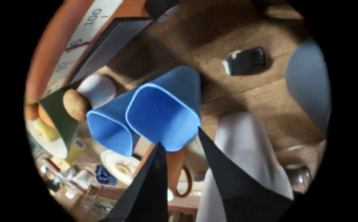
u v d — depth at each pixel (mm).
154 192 80
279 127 196
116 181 483
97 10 70
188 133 131
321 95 80
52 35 66
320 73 83
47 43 69
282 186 97
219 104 206
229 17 144
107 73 237
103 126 186
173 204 2812
